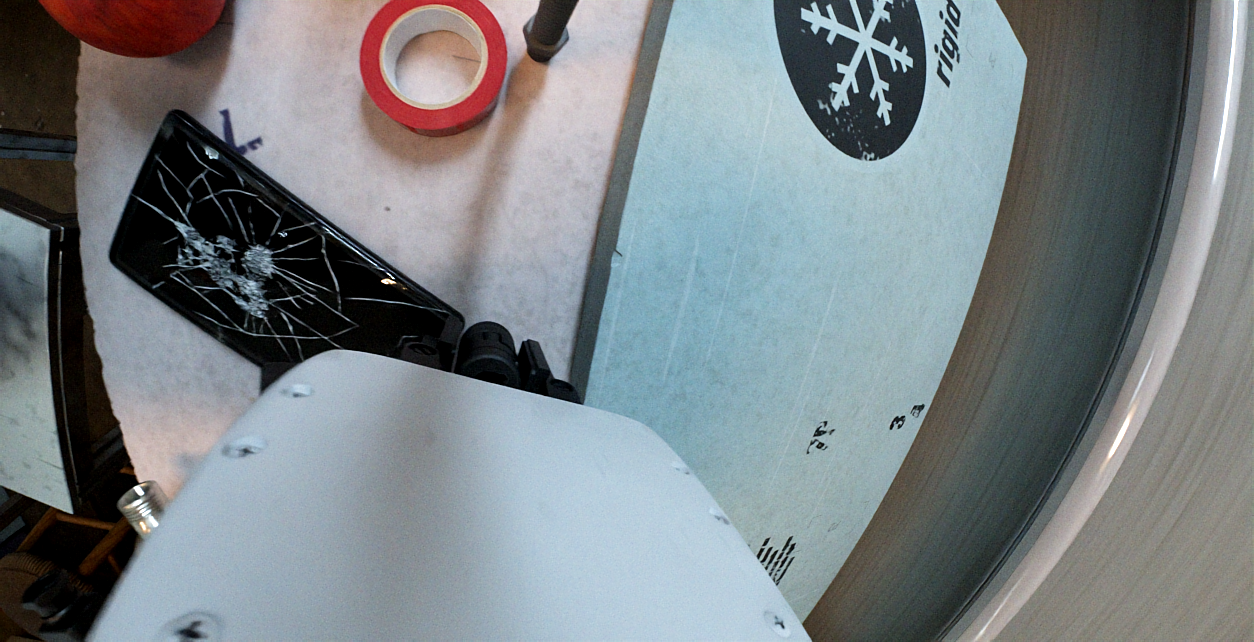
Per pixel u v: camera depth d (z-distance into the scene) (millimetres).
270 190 109
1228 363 126
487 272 165
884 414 294
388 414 56
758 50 143
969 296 295
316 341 135
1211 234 120
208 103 91
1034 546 215
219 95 92
